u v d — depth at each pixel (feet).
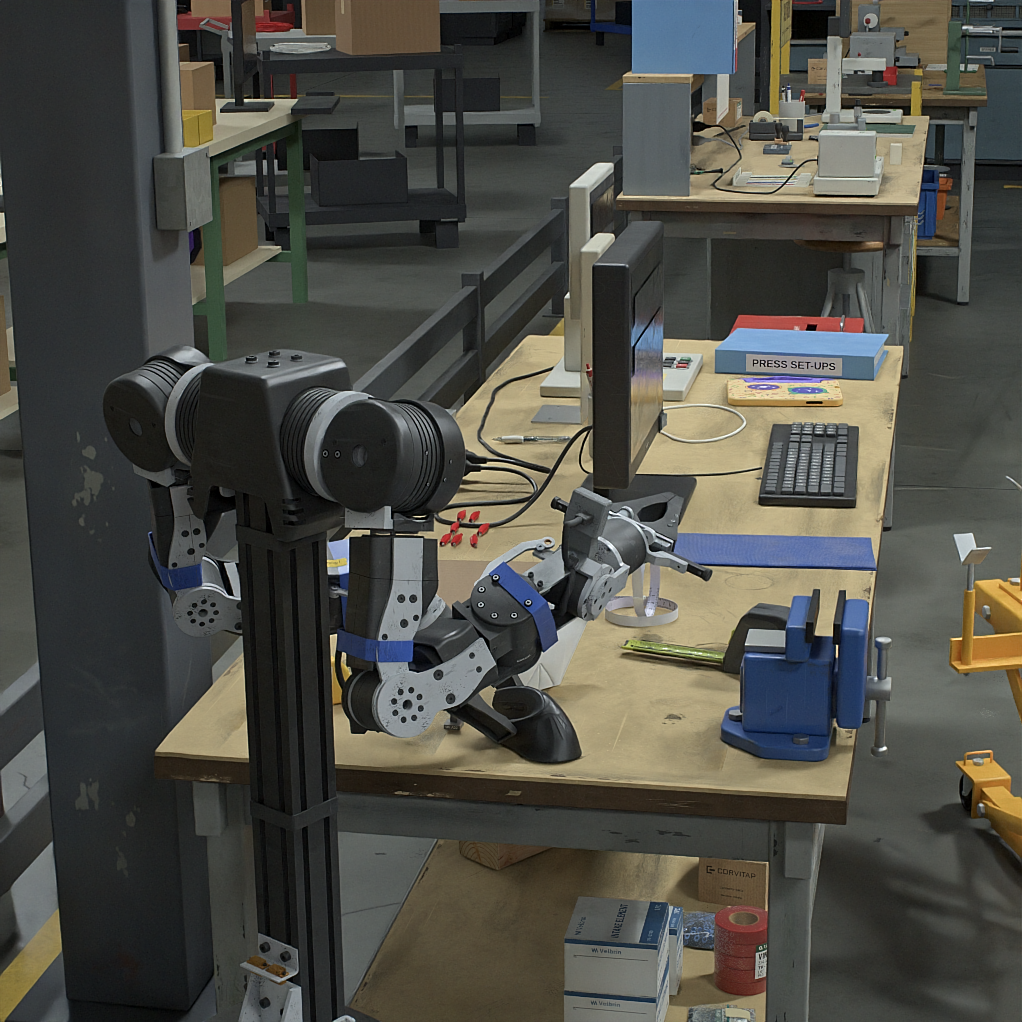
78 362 10.152
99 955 11.025
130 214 9.903
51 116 9.846
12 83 9.837
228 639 15.107
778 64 25.521
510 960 10.135
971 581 11.135
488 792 7.747
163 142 10.154
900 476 20.534
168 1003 11.026
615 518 7.075
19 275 10.088
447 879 10.948
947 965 11.523
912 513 19.386
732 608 9.381
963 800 13.415
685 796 7.608
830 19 23.038
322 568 7.035
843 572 9.827
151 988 11.021
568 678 8.612
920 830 13.121
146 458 7.167
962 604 17.036
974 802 13.031
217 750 7.962
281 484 6.686
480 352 22.789
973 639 11.291
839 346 13.667
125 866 10.850
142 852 10.811
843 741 7.965
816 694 7.824
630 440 10.224
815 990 11.293
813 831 7.662
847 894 12.330
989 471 20.659
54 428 10.267
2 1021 11.083
